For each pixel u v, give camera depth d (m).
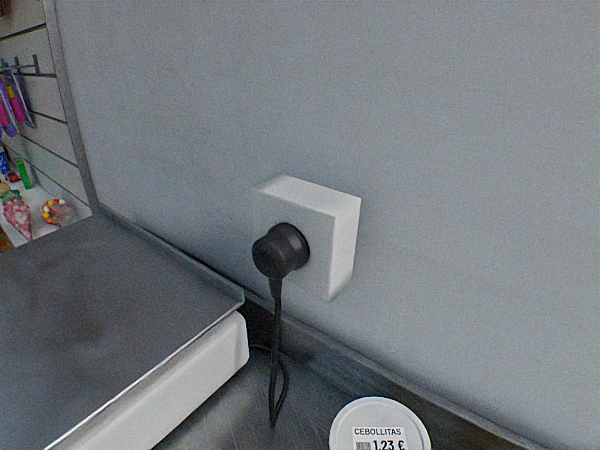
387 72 0.239
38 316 0.330
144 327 0.329
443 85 0.219
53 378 0.267
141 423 0.288
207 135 0.393
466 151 0.227
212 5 0.310
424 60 0.220
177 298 0.368
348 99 0.267
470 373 0.298
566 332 0.228
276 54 0.290
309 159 0.315
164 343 0.312
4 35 0.721
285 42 0.280
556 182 0.198
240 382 0.402
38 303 0.347
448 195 0.248
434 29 0.207
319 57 0.267
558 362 0.240
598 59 0.158
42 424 0.229
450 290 0.278
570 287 0.215
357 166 0.287
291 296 0.417
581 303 0.214
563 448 0.262
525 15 0.172
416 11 0.209
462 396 0.314
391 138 0.258
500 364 0.274
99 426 0.256
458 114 0.221
